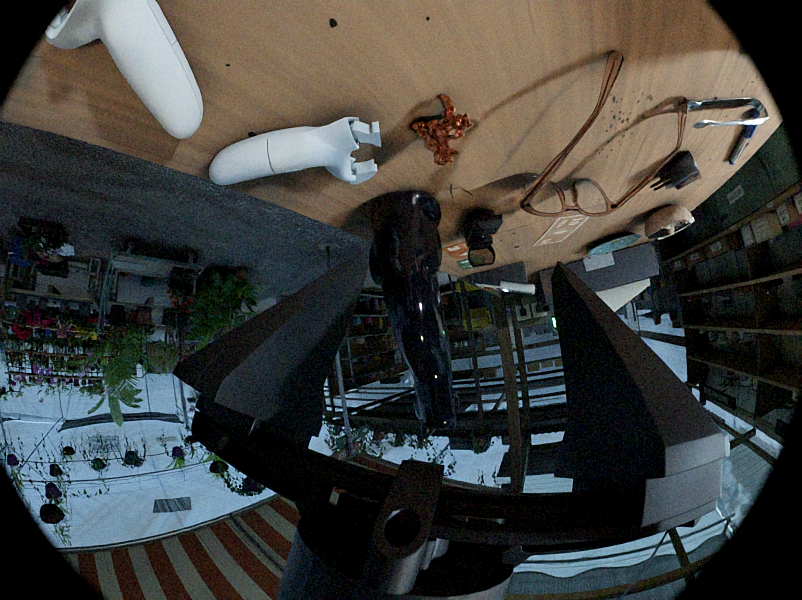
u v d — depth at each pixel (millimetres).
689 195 223
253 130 125
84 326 1510
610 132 138
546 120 137
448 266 520
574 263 645
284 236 2290
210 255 2355
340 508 65
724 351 840
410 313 193
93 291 1519
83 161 649
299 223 2096
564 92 110
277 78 95
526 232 367
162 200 1284
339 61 93
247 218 1835
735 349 695
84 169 697
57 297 1121
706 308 1127
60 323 1218
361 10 67
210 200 1476
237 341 65
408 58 96
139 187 1077
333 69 97
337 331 98
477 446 2456
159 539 469
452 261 486
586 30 62
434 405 215
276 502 1078
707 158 126
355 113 130
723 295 764
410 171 196
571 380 68
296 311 75
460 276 637
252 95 100
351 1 62
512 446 1262
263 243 2351
